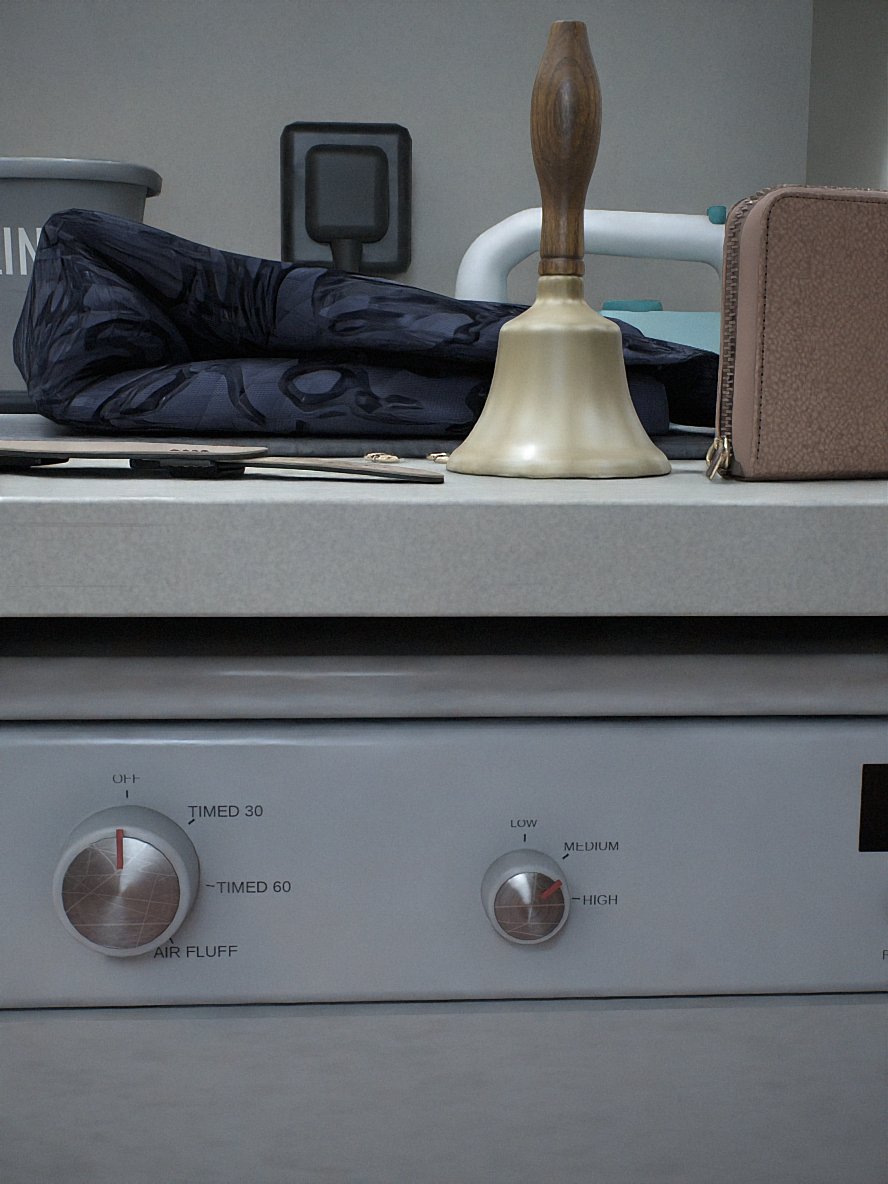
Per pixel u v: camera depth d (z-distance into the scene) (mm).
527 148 1229
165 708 521
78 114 1201
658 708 534
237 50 1203
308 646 544
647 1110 556
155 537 445
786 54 1233
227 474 523
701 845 539
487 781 531
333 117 1215
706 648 548
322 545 449
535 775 531
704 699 534
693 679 533
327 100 1213
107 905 506
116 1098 541
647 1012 551
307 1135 548
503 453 540
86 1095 540
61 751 519
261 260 650
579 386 543
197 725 528
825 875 544
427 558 452
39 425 762
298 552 449
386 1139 551
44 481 499
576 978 543
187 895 508
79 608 447
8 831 521
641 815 536
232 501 446
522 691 529
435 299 650
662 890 541
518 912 520
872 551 461
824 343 522
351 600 452
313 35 1205
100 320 643
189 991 534
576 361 543
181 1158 546
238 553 448
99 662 519
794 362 521
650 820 537
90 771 520
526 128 1227
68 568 445
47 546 443
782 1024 555
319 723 532
